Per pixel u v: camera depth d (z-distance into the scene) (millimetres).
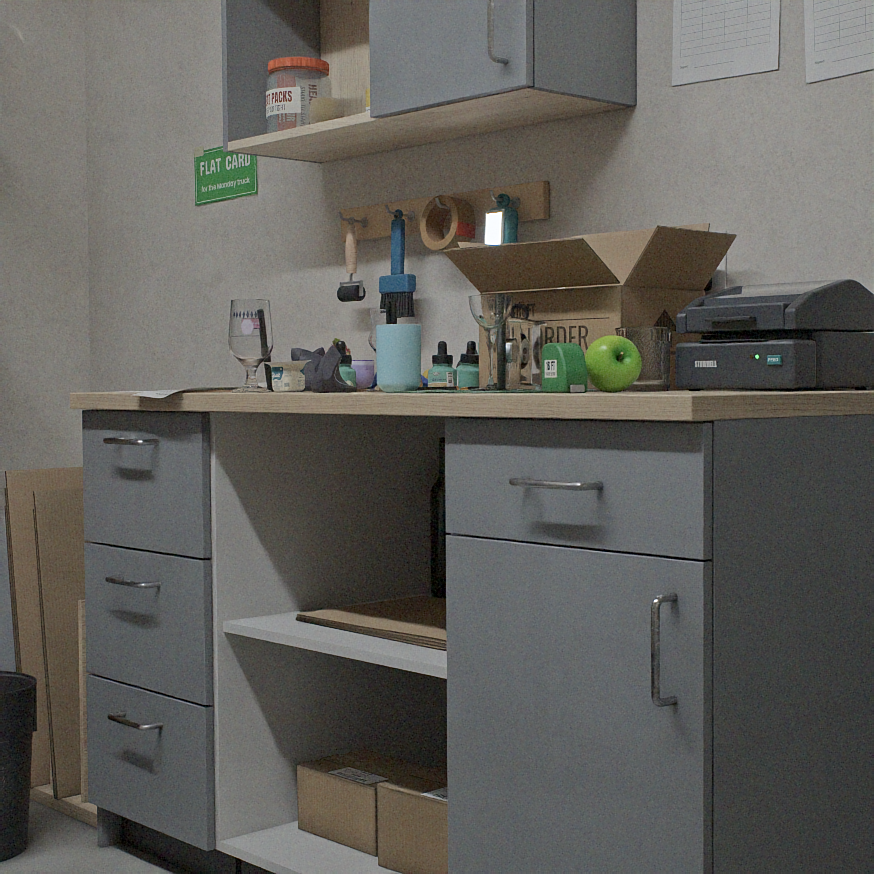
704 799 1790
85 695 3107
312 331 3301
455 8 2523
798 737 1921
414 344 2233
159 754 2701
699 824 1794
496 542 2037
